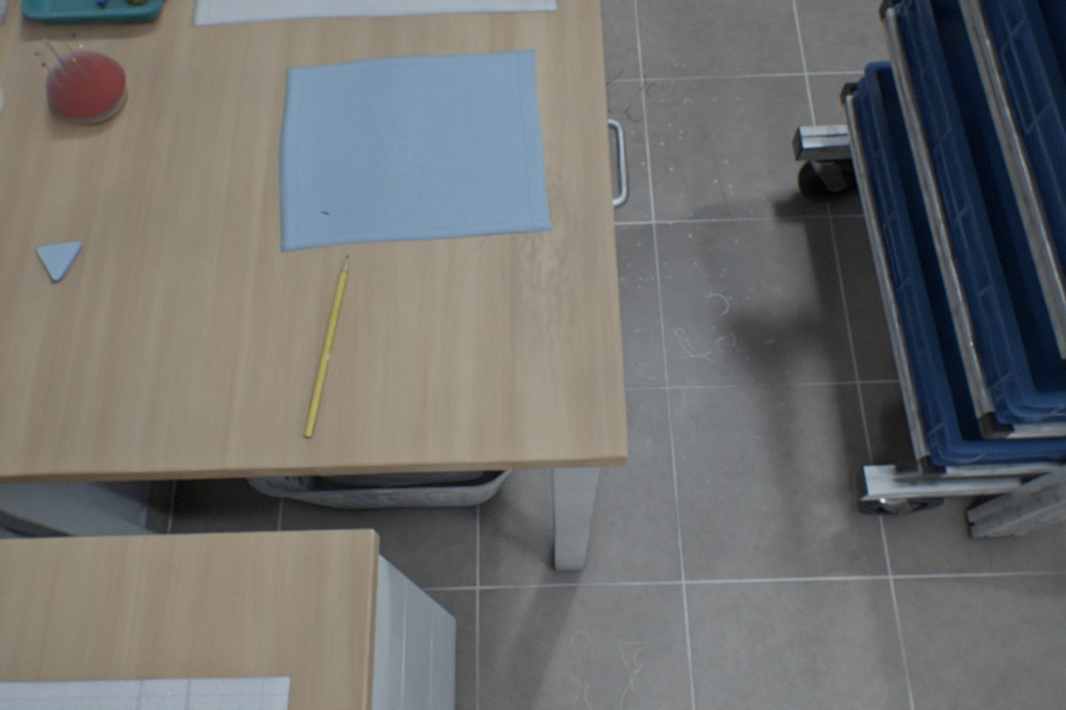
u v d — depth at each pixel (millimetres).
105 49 868
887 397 1496
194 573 676
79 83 803
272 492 1209
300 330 749
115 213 797
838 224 1622
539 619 1377
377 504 1378
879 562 1396
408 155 811
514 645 1364
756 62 1763
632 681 1340
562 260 768
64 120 837
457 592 1396
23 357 747
